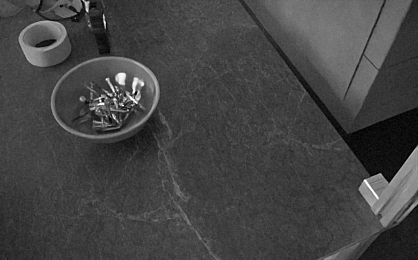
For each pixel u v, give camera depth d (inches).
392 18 29.23
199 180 30.08
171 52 37.71
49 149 31.40
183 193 29.45
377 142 47.45
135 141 31.96
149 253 26.89
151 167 30.64
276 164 30.98
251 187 29.82
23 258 26.56
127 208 28.70
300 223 28.28
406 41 30.72
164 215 28.45
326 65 38.42
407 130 48.61
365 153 48.53
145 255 26.81
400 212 26.36
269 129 32.85
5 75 35.72
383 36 30.62
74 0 31.49
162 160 31.01
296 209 28.88
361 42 32.86
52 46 35.31
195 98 34.58
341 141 32.30
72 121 31.00
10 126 32.59
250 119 33.40
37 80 35.45
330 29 36.05
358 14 32.11
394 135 48.05
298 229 28.02
